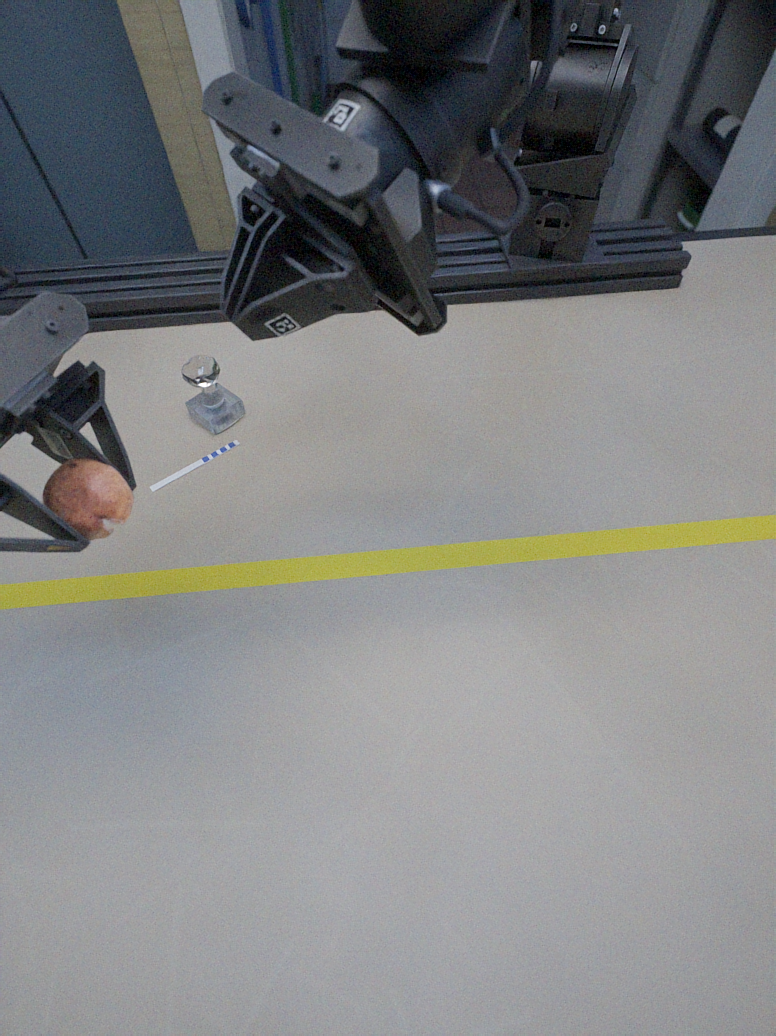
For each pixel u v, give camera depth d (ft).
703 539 1.417
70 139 3.770
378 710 1.185
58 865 1.033
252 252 0.750
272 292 0.779
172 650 1.283
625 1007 0.889
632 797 1.069
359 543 1.446
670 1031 0.870
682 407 1.710
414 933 0.955
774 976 0.905
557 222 1.858
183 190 3.250
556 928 0.952
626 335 1.935
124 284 2.001
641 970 0.915
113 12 3.239
